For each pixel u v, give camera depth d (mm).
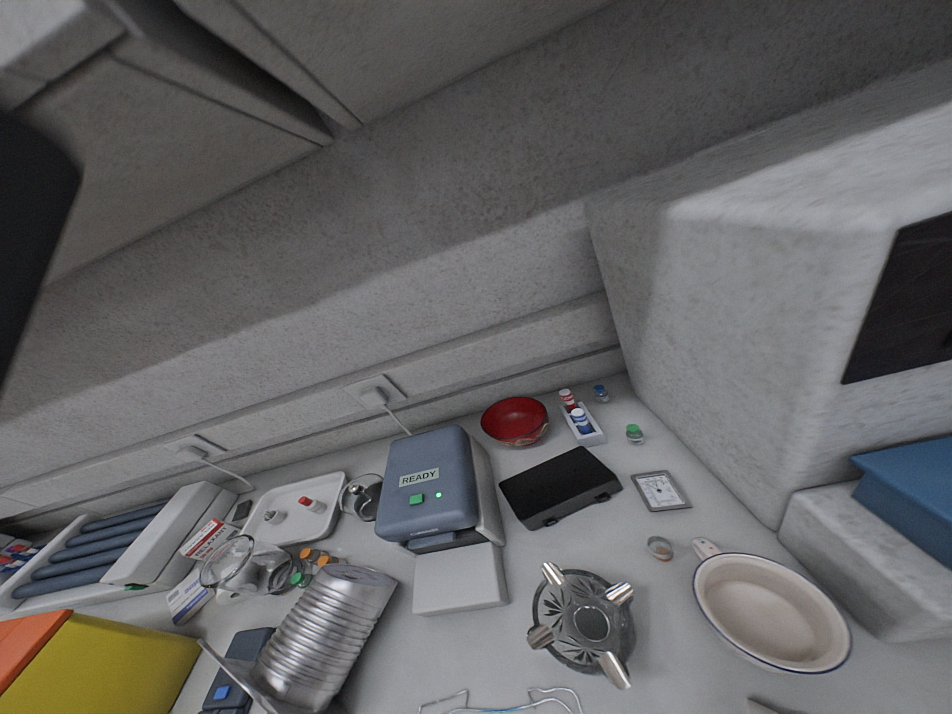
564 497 423
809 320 164
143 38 130
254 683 318
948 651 245
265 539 607
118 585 557
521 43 314
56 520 935
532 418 599
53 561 692
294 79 205
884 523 228
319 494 660
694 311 258
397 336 578
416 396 685
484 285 519
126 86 149
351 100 276
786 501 287
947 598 190
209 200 396
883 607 228
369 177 410
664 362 370
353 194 422
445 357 557
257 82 224
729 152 293
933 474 200
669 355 347
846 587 259
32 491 776
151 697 401
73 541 722
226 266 477
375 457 700
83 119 159
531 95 363
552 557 402
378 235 458
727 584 317
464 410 696
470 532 408
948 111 180
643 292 327
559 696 299
